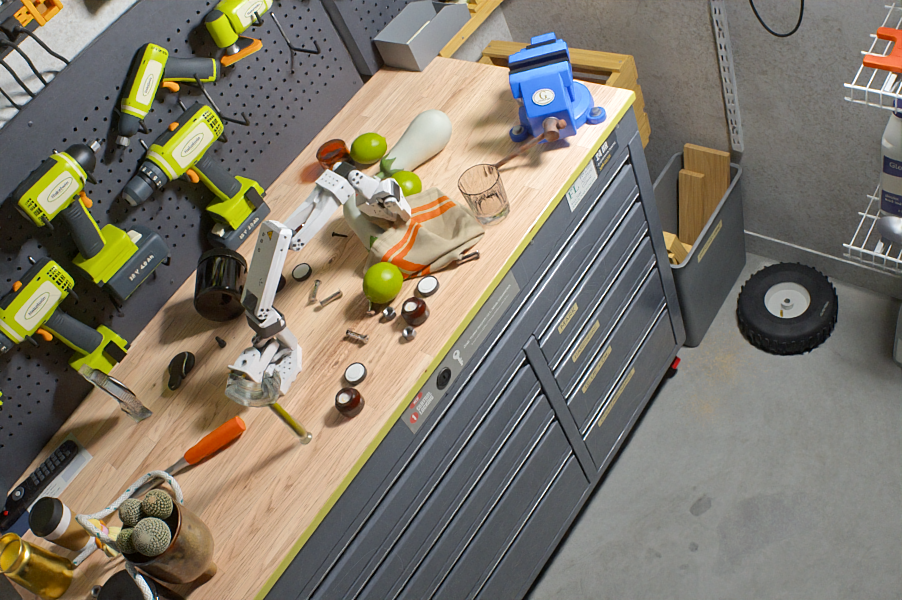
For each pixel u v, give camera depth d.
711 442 1.961
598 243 1.538
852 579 1.650
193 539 1.075
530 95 1.353
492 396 1.417
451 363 1.288
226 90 1.493
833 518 1.744
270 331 1.255
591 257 1.533
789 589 1.687
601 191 1.487
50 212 1.222
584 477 1.828
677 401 2.060
